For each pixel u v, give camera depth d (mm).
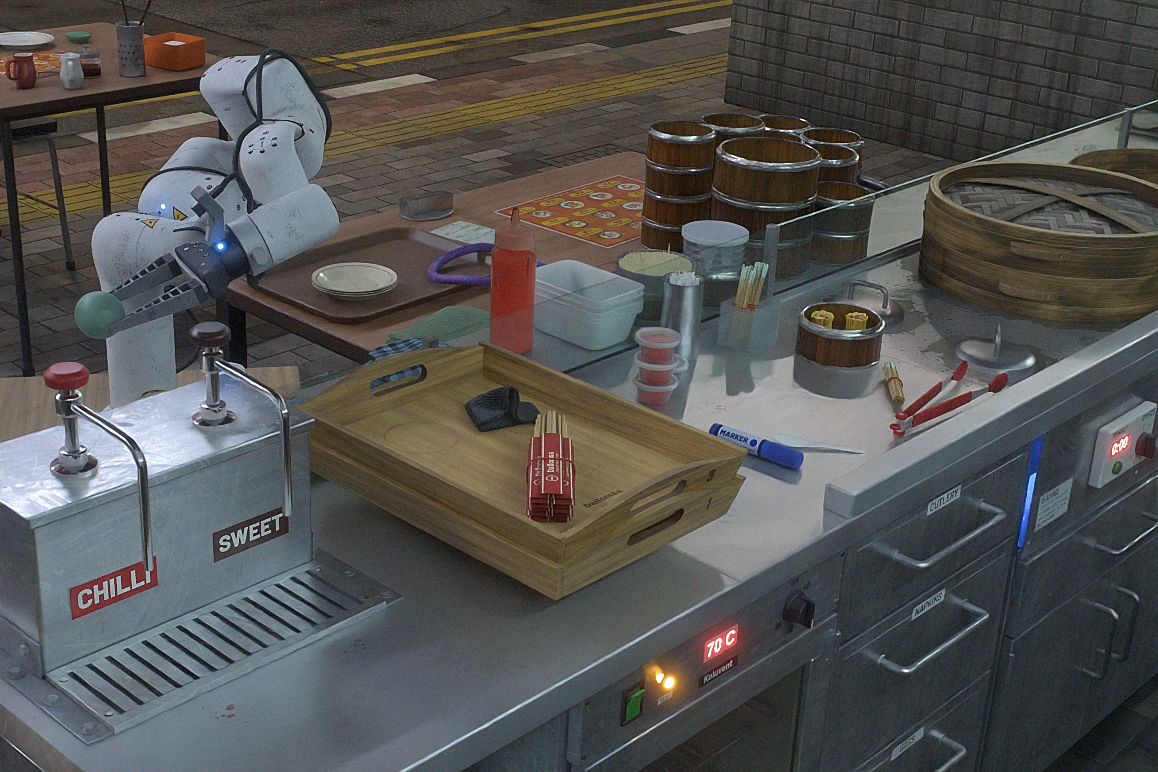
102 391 2518
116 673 1653
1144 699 3244
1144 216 2840
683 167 3118
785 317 2689
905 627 2304
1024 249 2677
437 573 1883
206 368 1749
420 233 3190
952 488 2281
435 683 1680
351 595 1812
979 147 6760
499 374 2182
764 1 7295
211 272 2038
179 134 6671
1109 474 2624
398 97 7407
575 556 1759
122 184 6013
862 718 2291
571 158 6614
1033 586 2567
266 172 2136
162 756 1549
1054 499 2544
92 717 1594
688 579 1897
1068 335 2674
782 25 7265
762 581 1933
